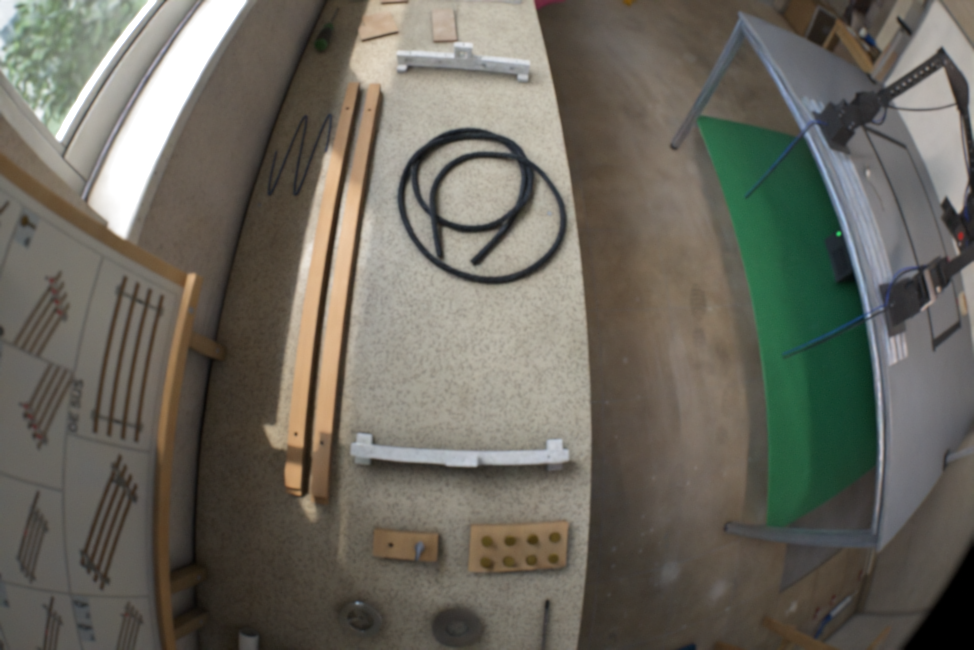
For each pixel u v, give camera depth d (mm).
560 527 434
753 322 1307
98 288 243
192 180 531
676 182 1640
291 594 396
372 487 485
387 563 429
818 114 754
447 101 811
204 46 493
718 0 2573
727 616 712
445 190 708
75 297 220
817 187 1350
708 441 1110
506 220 677
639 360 1285
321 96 832
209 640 328
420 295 619
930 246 550
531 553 418
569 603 383
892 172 697
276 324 599
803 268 1162
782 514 736
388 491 482
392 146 757
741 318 1321
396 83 841
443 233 668
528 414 529
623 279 1434
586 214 1571
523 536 432
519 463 462
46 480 147
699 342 1294
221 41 500
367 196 706
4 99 219
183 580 334
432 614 388
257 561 419
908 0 1382
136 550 196
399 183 705
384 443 515
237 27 537
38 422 160
